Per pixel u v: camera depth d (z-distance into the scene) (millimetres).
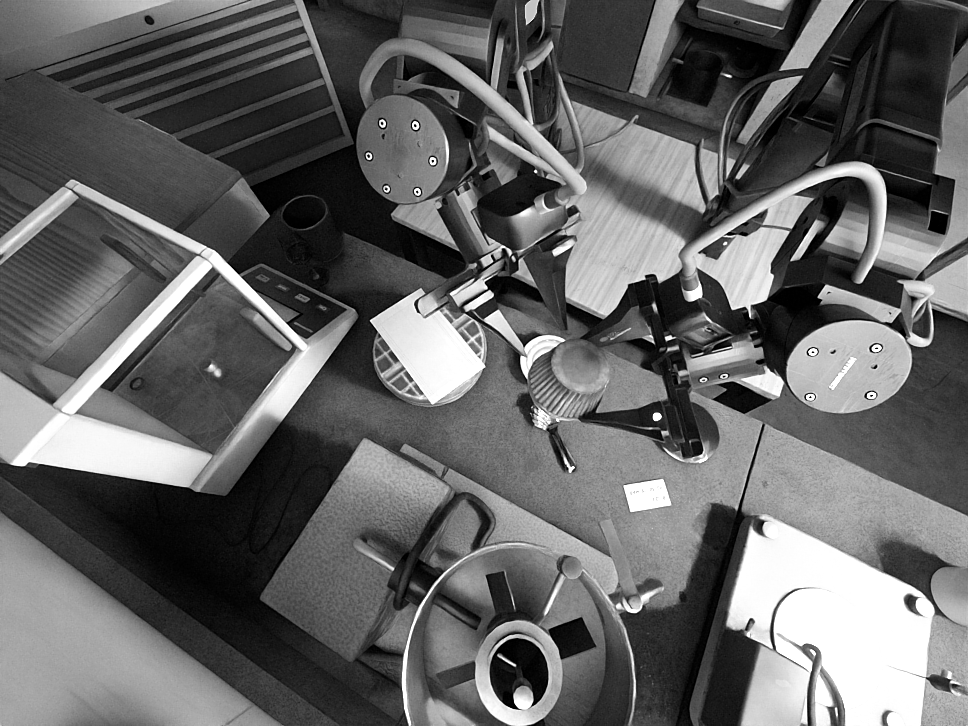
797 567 549
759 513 618
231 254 1089
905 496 625
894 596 535
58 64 1353
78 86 1428
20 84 1126
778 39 1737
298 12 1581
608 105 2218
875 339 242
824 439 1517
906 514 615
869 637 514
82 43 1343
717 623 537
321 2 2526
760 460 648
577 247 785
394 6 2431
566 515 619
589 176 854
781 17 1779
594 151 881
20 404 359
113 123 1063
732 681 464
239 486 640
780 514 617
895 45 324
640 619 567
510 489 634
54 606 439
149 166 1004
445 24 271
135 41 1405
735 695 450
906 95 306
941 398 1573
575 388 360
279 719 456
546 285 385
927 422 1538
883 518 614
